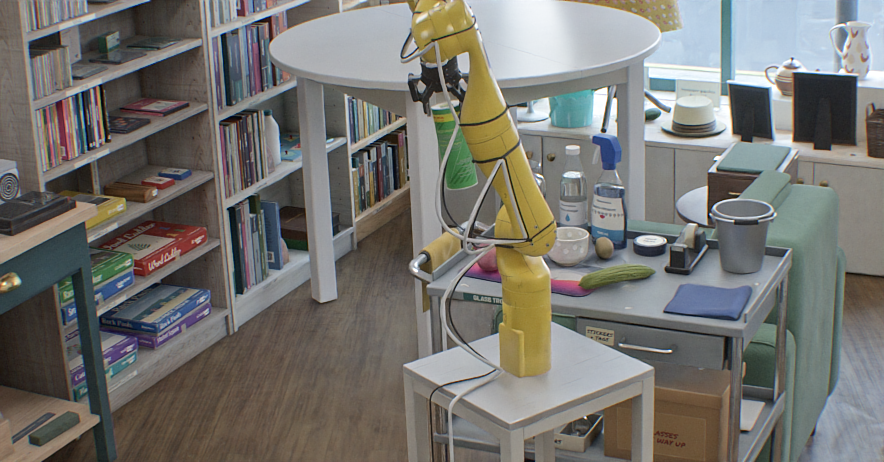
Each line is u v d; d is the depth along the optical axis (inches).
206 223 202.80
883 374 185.95
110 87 194.47
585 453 129.29
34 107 164.77
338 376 193.28
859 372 186.95
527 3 219.79
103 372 169.50
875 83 219.85
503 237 110.22
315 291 217.29
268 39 209.72
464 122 104.99
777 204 152.26
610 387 110.77
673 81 251.80
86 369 168.72
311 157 209.50
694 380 124.83
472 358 116.28
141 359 190.73
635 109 198.20
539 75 177.55
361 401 186.07
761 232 127.57
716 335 119.29
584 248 131.34
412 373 114.77
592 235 136.82
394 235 243.45
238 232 207.82
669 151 225.22
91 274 165.70
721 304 121.96
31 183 167.70
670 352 119.87
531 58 185.90
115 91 195.54
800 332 145.70
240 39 203.48
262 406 185.67
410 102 181.23
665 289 126.29
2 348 178.69
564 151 232.88
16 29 161.49
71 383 176.14
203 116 197.28
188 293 202.43
